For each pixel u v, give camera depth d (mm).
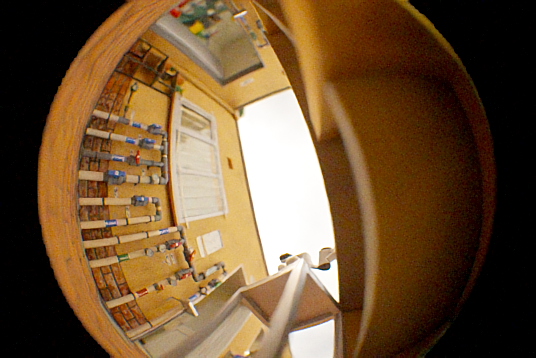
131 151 886
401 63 111
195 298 1019
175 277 936
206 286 1235
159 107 1225
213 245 1699
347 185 519
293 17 111
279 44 638
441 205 115
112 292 366
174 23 902
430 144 128
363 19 57
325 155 553
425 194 135
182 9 978
